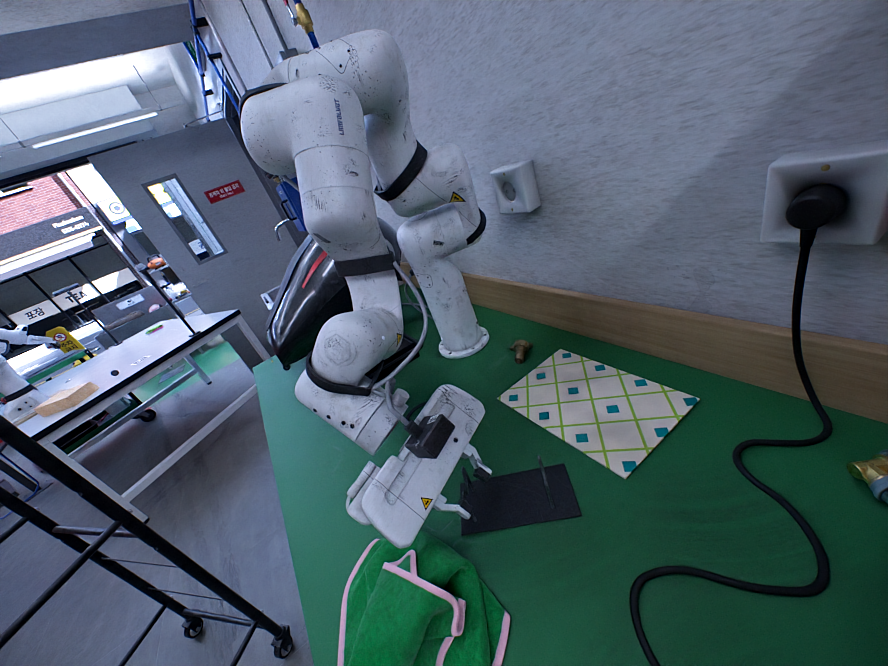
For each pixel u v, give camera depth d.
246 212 3.056
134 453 2.897
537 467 0.477
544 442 0.508
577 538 0.384
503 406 0.600
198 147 2.774
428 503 0.391
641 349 0.595
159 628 1.449
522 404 0.584
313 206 0.369
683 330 0.513
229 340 3.246
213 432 2.733
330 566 0.458
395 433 0.638
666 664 0.283
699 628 0.293
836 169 0.306
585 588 0.344
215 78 2.354
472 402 0.463
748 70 0.342
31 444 0.725
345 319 0.374
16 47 1.632
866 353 0.360
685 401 0.480
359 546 0.468
